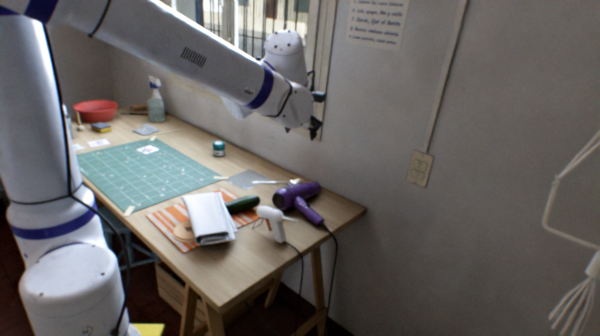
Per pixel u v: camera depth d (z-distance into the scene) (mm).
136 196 1287
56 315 594
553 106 874
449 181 1108
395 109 1163
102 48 2549
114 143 1712
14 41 559
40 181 659
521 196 981
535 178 945
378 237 1364
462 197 1095
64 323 605
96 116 1905
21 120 604
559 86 854
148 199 1275
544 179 931
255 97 718
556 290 989
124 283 1935
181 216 1191
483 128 997
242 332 1708
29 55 583
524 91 906
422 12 1019
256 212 1247
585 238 907
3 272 1943
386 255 1362
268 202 1322
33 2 456
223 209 1147
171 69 618
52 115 642
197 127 2030
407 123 1148
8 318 1684
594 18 779
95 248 700
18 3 455
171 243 1068
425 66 1057
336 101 1315
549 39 842
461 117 1029
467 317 1202
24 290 595
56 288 602
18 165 634
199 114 1976
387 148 1225
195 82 659
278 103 750
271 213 1081
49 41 562
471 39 954
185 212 1214
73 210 716
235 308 1556
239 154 1702
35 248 704
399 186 1236
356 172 1346
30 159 636
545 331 1041
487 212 1056
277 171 1565
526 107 913
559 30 825
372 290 1465
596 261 413
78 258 671
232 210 1210
